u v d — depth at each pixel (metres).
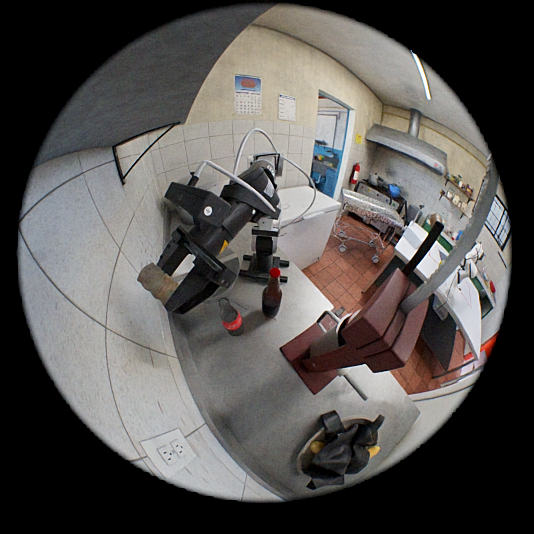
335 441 0.114
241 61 0.467
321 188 3.860
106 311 0.130
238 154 0.202
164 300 0.159
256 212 0.233
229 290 0.406
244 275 0.606
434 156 0.774
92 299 0.106
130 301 0.217
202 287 0.149
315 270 1.750
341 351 0.175
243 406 0.264
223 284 0.156
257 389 0.307
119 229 0.248
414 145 1.001
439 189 1.130
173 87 0.071
